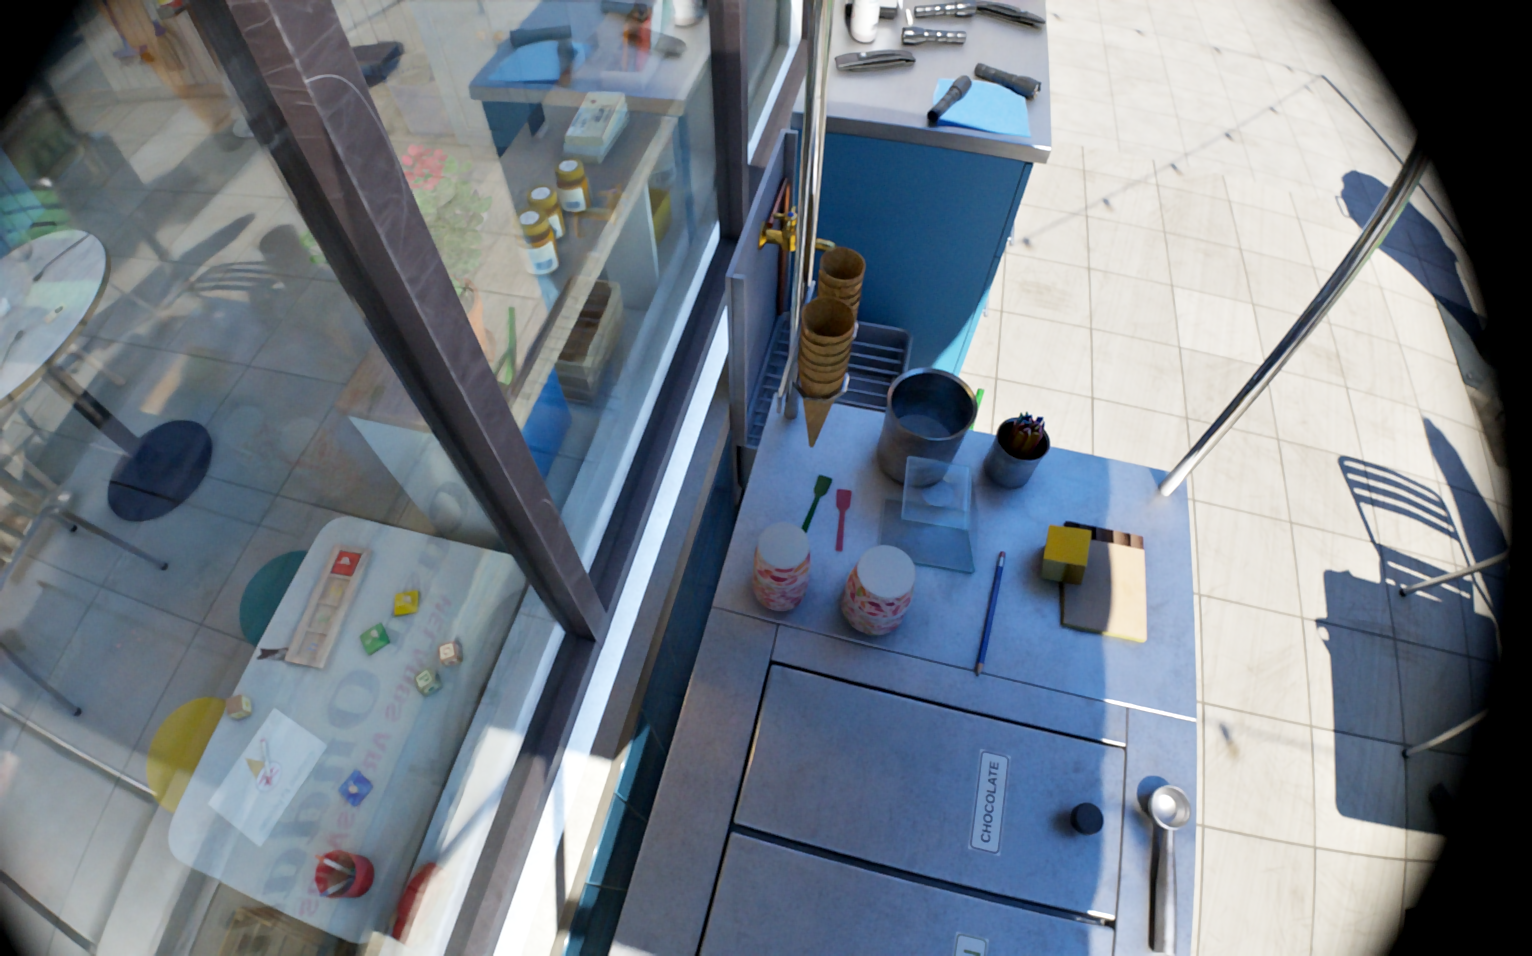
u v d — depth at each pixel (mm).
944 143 1427
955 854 734
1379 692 1636
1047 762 773
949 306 1790
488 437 708
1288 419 2073
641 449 1349
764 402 1905
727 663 861
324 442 2246
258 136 434
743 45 1313
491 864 1054
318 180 457
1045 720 803
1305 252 2446
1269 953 1377
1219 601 1800
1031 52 1559
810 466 995
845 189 1591
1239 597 1800
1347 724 1607
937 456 899
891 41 1600
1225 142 2805
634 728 1287
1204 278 2390
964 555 913
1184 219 2551
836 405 1045
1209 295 2347
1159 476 953
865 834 751
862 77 1521
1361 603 1760
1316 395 2113
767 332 1762
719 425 1498
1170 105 2951
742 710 832
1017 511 940
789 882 732
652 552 1358
